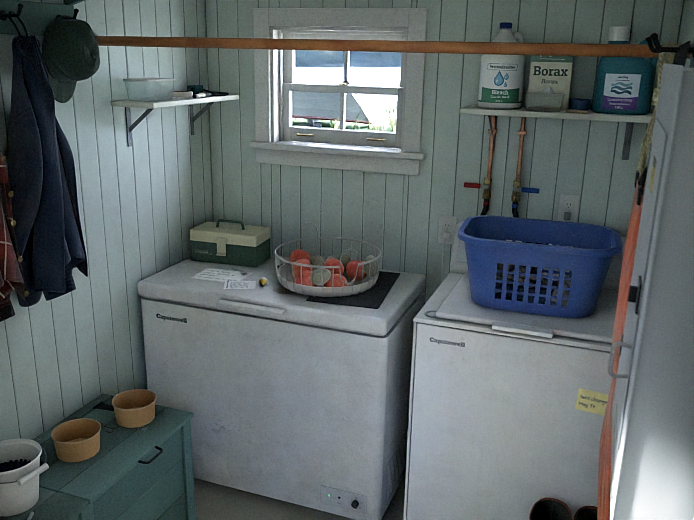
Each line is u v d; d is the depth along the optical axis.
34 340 2.235
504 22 2.400
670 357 0.894
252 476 2.693
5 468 1.955
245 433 2.647
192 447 2.761
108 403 2.517
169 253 2.892
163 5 2.651
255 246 2.804
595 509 2.106
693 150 0.820
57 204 2.016
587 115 2.300
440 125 2.700
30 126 1.943
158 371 2.716
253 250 2.807
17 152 1.963
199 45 2.167
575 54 1.800
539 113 2.351
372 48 1.978
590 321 2.143
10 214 1.865
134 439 2.290
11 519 1.893
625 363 1.070
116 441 2.277
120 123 2.500
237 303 2.477
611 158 2.516
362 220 2.926
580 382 2.068
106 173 2.462
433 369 2.227
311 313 2.396
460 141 2.690
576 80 2.486
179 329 2.623
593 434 2.097
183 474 2.497
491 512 2.294
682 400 0.903
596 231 2.331
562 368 2.075
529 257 2.116
